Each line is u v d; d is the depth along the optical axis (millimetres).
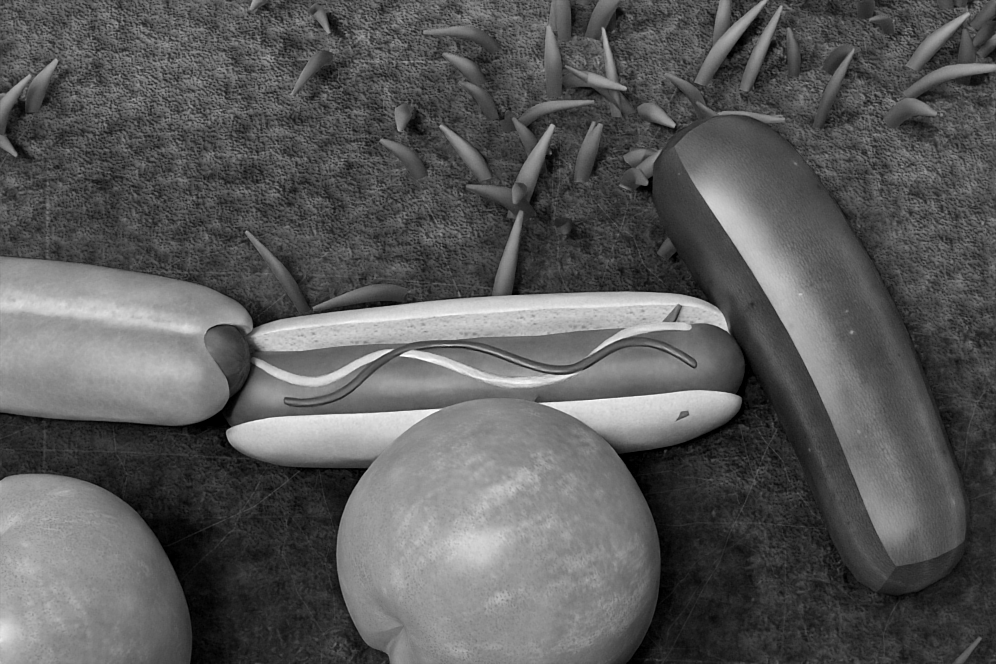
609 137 636
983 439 591
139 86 648
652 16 656
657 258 618
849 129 637
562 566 496
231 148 637
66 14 660
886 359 558
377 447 568
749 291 569
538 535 495
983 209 624
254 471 591
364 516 515
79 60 652
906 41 651
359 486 527
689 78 645
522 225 624
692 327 578
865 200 626
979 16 649
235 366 559
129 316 560
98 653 495
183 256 621
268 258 599
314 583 576
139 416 558
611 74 633
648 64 648
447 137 627
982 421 593
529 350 573
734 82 645
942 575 549
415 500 504
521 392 570
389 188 630
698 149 576
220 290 616
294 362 573
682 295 584
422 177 631
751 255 568
